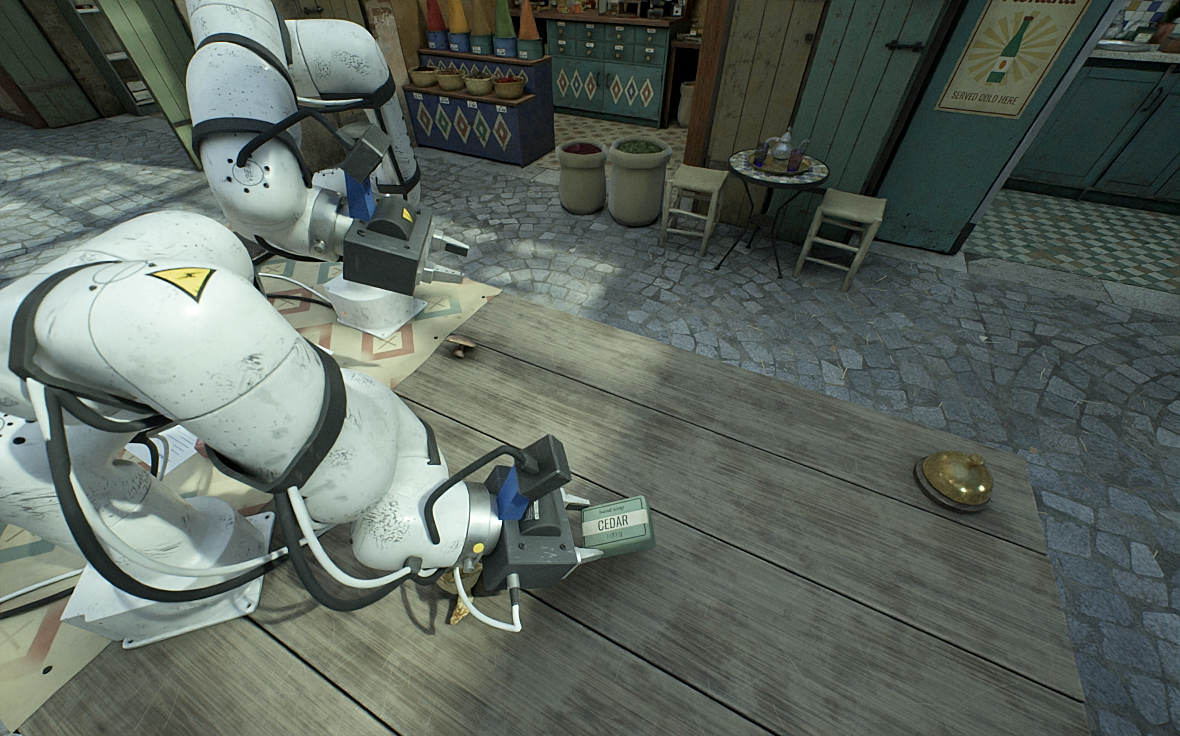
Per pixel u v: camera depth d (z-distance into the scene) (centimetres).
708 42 263.4
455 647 47.5
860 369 190.7
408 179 69.8
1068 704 44.1
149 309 20.4
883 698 44.5
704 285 236.6
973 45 201.7
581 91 441.1
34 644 47.5
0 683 45.0
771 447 66.4
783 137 207.3
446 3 371.7
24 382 22.3
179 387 21.8
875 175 238.4
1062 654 47.2
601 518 49.0
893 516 58.5
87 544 22.8
